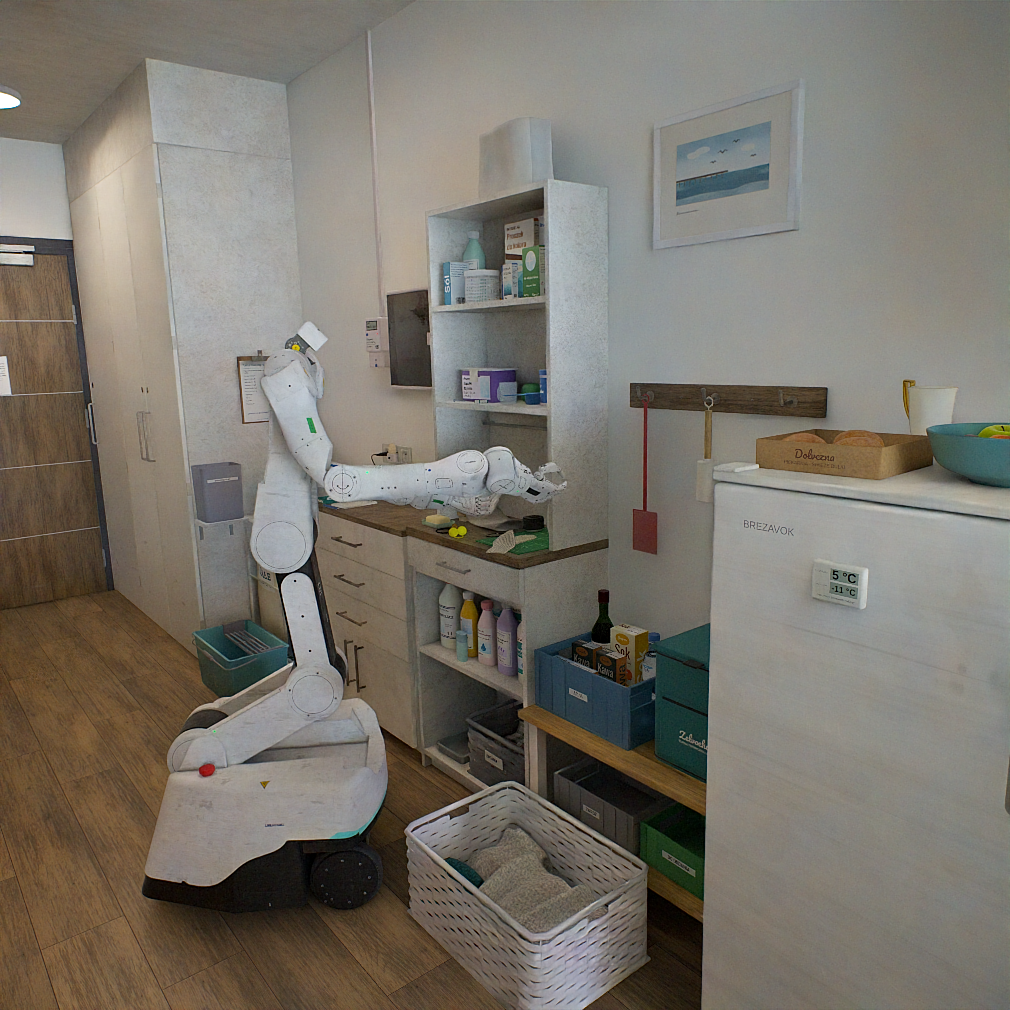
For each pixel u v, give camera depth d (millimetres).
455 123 2778
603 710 2087
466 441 2799
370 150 3226
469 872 2069
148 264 3671
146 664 3892
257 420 3827
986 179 1538
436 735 2886
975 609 1070
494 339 2760
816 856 1317
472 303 2466
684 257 2108
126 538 4721
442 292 2658
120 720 3299
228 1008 1832
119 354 4280
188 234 3533
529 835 2265
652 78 2109
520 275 2452
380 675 2999
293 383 1841
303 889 2076
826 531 1224
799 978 1377
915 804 1173
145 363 3925
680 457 2209
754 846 1414
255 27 3057
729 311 2023
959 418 1634
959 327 1611
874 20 1657
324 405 3853
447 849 2187
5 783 2830
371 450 3555
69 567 4966
